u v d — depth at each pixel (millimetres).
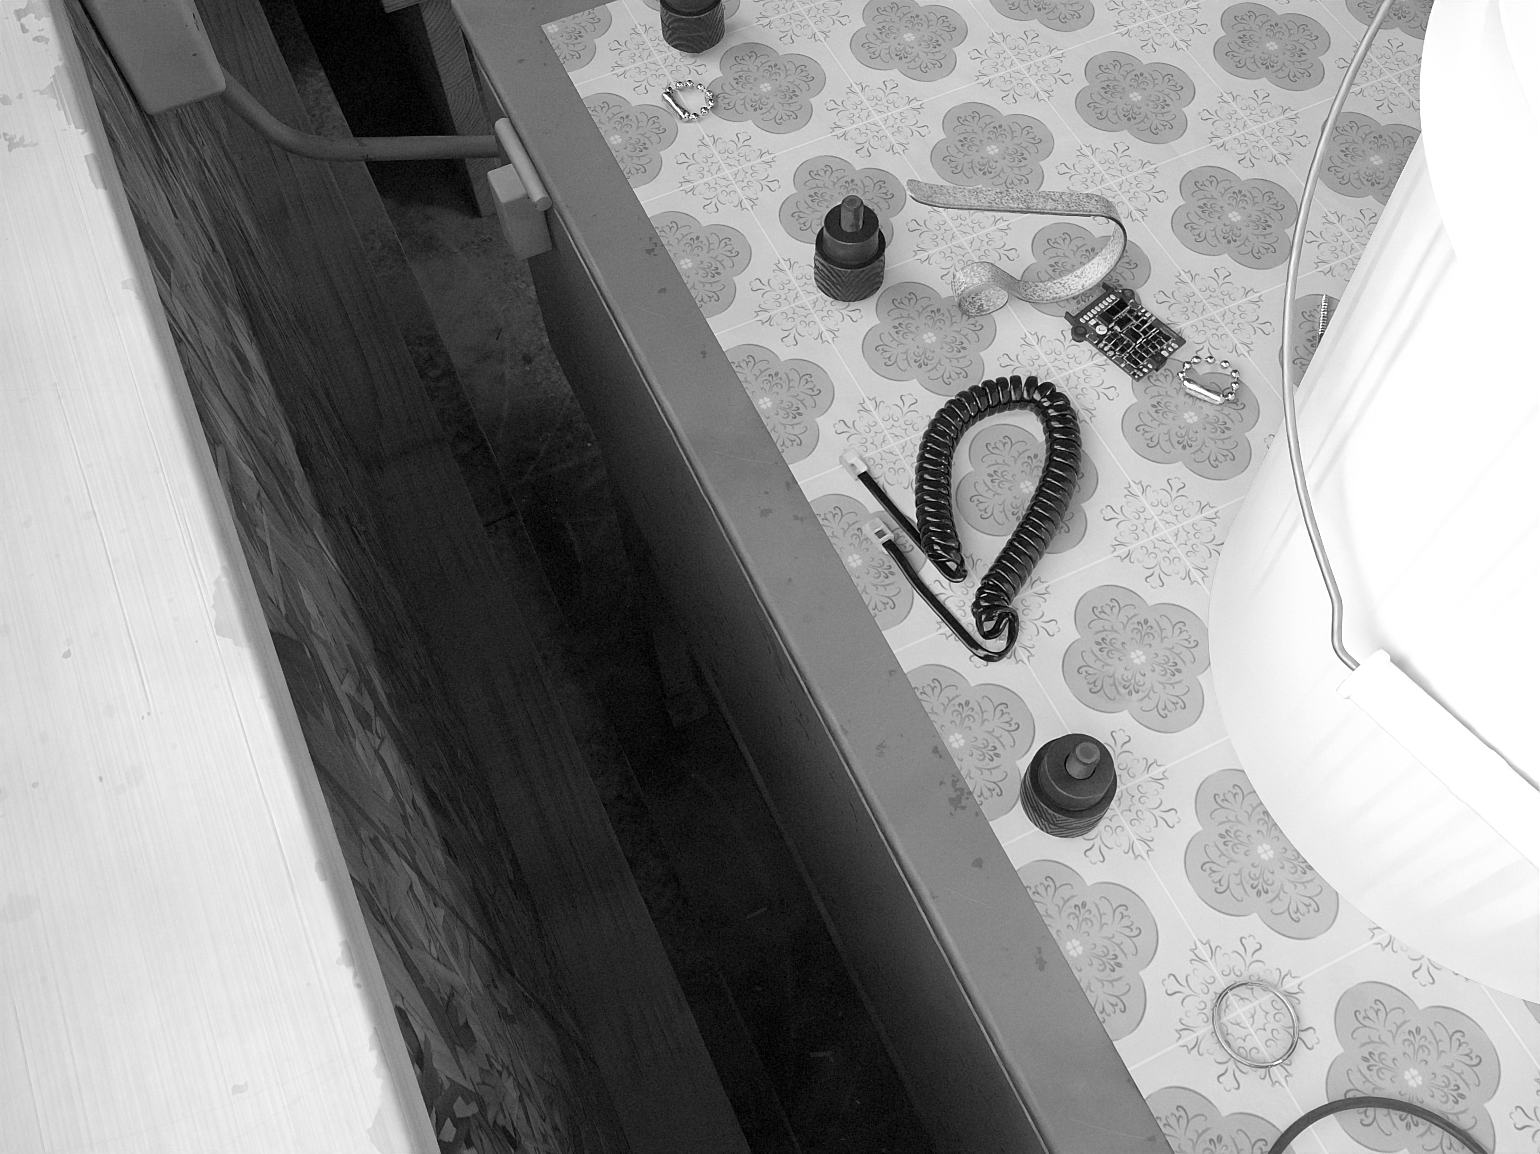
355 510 972
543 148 678
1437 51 324
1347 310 406
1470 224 299
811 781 634
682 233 651
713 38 693
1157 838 511
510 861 1024
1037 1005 484
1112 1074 473
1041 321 623
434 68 1629
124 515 360
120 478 366
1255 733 501
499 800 1130
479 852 819
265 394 716
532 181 675
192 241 681
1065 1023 481
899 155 672
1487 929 443
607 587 1570
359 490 1091
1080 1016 482
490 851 894
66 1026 300
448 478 1276
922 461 572
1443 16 329
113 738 331
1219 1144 461
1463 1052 474
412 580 1227
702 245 647
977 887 504
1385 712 374
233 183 1138
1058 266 638
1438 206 303
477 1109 450
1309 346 615
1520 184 290
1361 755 432
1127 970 489
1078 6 719
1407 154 668
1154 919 497
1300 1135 462
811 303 630
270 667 348
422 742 761
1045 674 542
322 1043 297
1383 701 374
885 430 597
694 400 607
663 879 1179
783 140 678
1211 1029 479
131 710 334
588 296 686
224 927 309
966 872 507
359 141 820
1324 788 464
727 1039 1117
